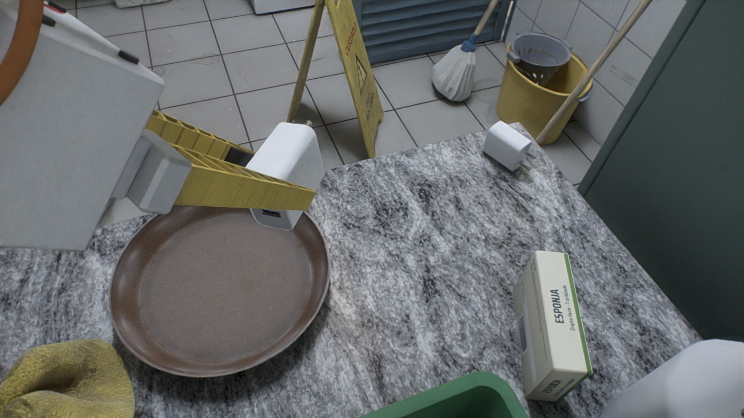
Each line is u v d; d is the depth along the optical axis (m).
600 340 0.459
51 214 0.143
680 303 0.574
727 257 0.501
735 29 0.436
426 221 0.540
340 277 0.490
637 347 0.456
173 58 2.119
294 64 2.127
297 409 0.408
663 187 0.554
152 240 0.490
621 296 0.490
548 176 0.592
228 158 0.259
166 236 0.500
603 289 0.494
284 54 2.172
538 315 0.407
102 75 0.134
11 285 0.470
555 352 0.371
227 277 0.479
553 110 1.713
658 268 0.592
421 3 2.000
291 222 0.270
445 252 0.515
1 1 0.124
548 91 1.650
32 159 0.131
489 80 2.112
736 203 0.477
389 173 0.584
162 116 0.227
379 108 1.869
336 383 0.423
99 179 0.149
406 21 2.051
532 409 0.416
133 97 0.143
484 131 0.639
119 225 0.520
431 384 0.426
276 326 0.448
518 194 0.571
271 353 0.417
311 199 0.265
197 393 0.413
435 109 1.973
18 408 0.352
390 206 0.552
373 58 2.118
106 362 0.423
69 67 0.126
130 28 2.252
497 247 0.522
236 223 0.520
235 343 0.437
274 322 0.451
